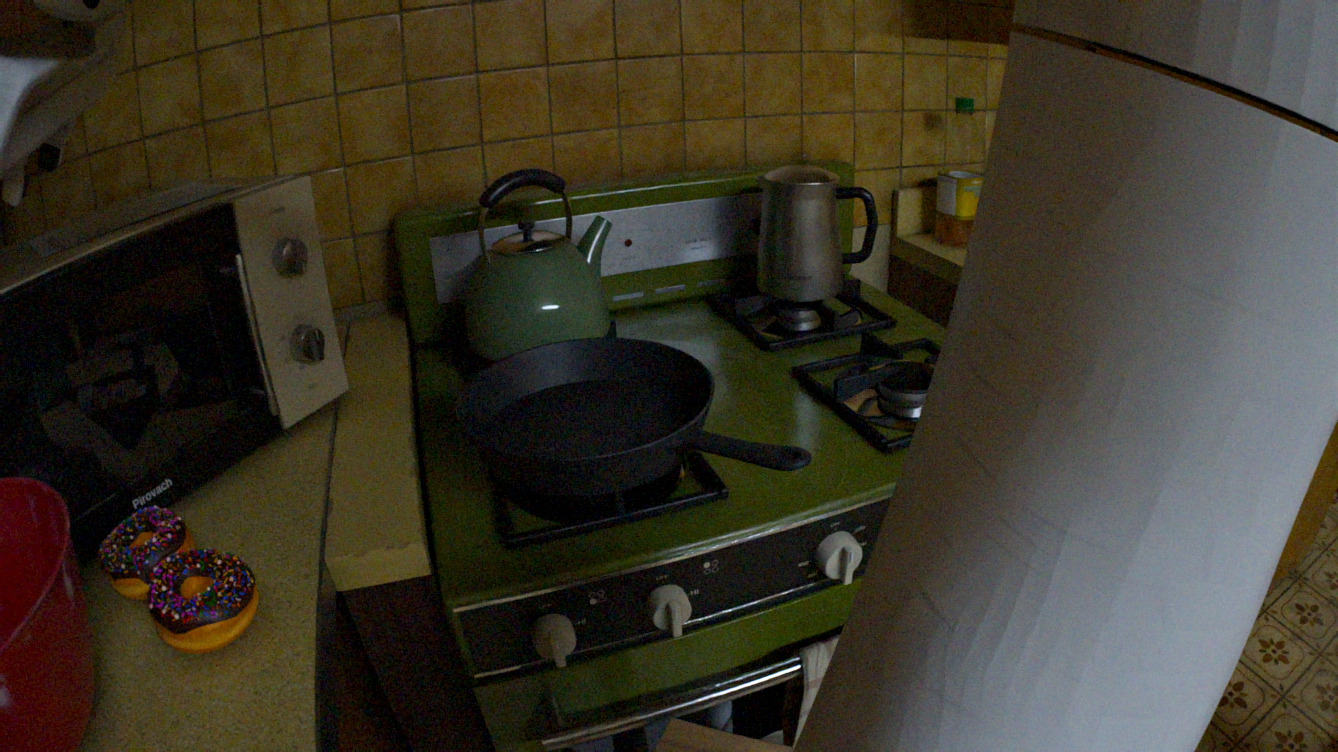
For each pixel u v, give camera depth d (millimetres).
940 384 175
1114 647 128
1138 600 127
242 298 640
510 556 649
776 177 1054
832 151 1325
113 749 345
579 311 936
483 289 924
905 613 160
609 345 862
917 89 1345
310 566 566
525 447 732
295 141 976
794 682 753
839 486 740
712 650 719
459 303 1082
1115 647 128
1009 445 146
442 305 1073
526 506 717
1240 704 1252
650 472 673
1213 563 123
